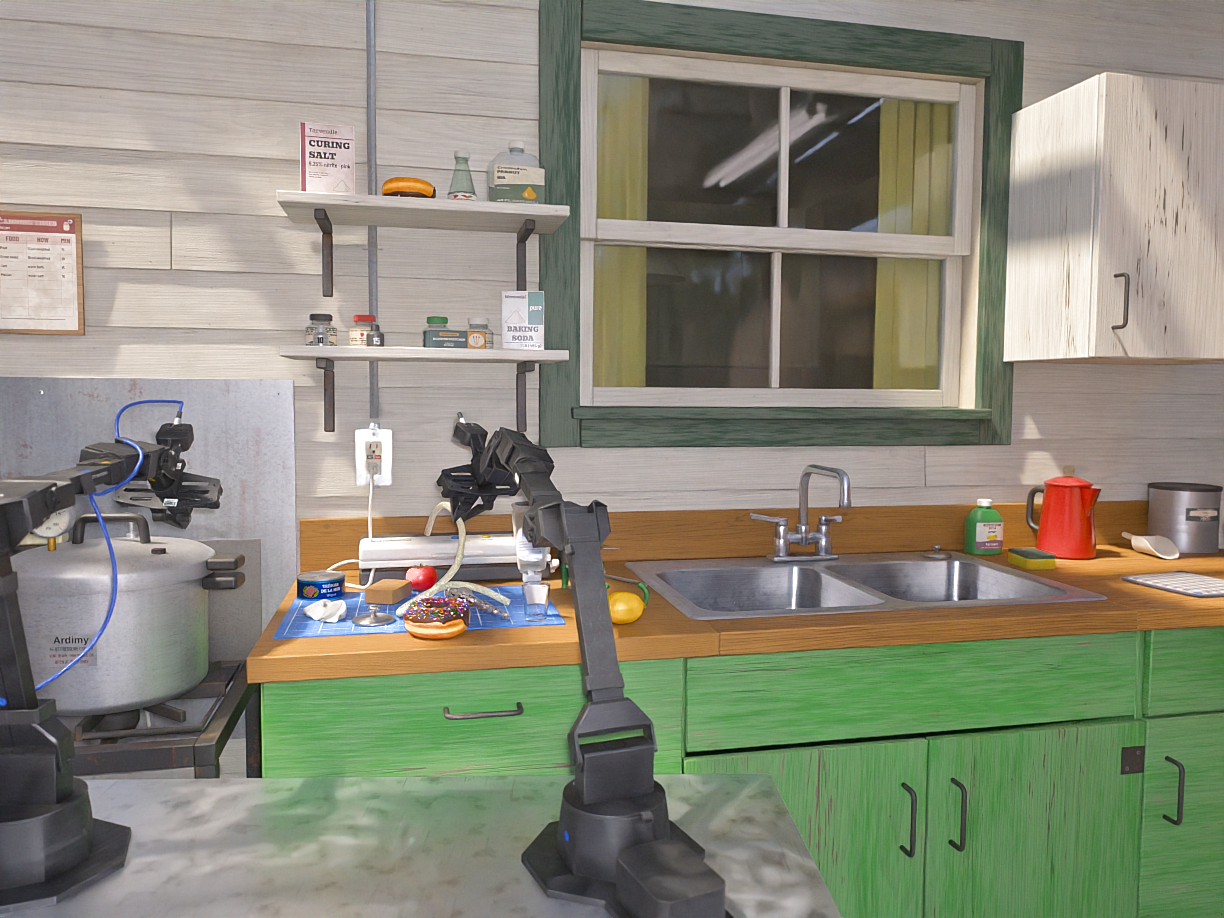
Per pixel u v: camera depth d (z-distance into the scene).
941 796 1.552
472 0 1.897
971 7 2.157
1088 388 2.285
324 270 1.843
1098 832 1.627
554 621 1.471
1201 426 2.369
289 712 1.306
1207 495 2.171
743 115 3.934
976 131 2.216
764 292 5.458
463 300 1.936
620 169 2.142
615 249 2.154
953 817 1.559
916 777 1.539
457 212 1.723
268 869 1.048
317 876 1.034
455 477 1.507
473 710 1.365
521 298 1.806
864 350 5.136
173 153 1.798
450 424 1.944
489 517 1.949
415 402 1.929
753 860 1.077
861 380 5.173
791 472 2.124
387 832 1.139
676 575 1.915
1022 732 1.580
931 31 2.119
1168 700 1.643
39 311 1.746
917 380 2.354
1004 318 2.207
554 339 1.968
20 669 1.002
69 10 1.737
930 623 1.500
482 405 1.960
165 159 1.794
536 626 1.449
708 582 1.931
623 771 1.057
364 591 1.694
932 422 2.181
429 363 1.927
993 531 2.125
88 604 1.399
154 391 1.800
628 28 1.961
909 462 2.192
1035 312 2.099
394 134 1.884
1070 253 1.986
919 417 2.145
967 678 1.570
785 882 1.029
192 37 1.792
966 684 1.571
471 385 1.946
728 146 4.427
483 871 1.047
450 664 1.330
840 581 1.821
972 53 2.145
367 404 1.907
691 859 0.973
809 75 2.116
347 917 0.954
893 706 1.542
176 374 1.818
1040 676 1.603
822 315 5.659
